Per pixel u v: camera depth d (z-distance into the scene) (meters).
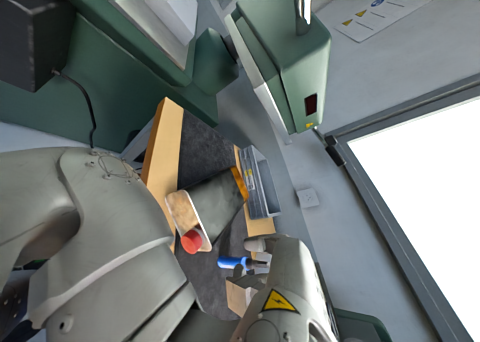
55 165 0.065
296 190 0.623
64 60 0.335
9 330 0.158
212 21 0.929
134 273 0.055
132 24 0.243
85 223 0.057
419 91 0.454
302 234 0.545
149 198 0.098
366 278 0.389
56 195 0.056
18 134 0.535
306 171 0.624
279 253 0.115
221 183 0.259
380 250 0.392
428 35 0.484
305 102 0.327
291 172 0.667
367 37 0.636
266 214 0.398
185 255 0.200
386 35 0.585
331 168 0.563
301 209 0.582
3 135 0.500
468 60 0.396
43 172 0.058
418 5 0.535
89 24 0.298
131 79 0.441
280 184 0.681
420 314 0.307
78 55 0.349
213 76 0.647
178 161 0.269
